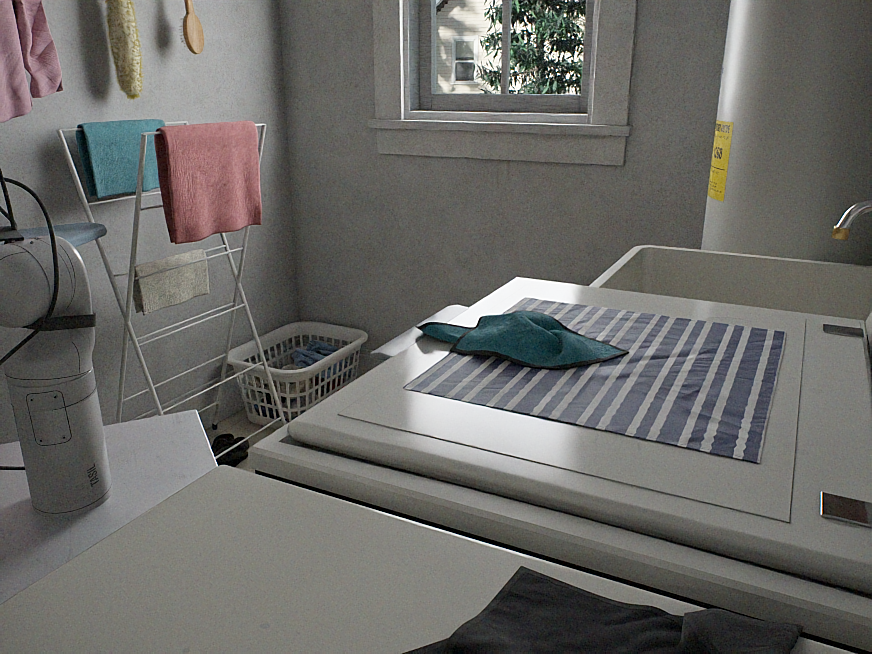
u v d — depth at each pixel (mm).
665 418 690
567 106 2442
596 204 2412
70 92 2038
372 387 767
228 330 2518
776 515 538
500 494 601
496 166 2535
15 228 807
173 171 1895
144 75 2251
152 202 2350
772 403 725
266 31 2707
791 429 671
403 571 498
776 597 476
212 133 1997
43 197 2012
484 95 2564
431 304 2821
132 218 2289
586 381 775
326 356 2933
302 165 2911
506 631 439
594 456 623
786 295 1609
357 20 2618
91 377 868
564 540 538
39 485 861
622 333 923
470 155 2550
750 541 514
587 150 2359
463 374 794
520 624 447
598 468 604
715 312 1009
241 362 2614
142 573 496
